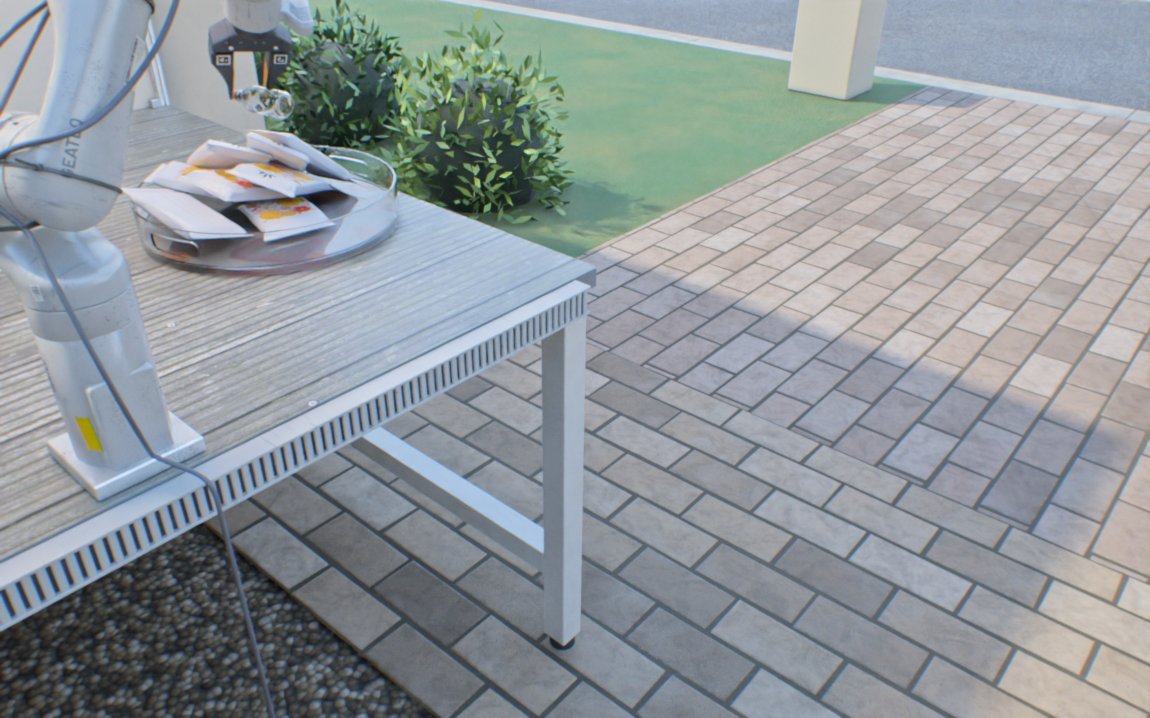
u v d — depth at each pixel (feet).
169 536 2.852
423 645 5.578
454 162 11.242
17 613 2.552
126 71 2.453
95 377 2.675
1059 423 7.738
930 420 7.756
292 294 4.012
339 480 6.968
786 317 9.355
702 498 6.829
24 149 2.304
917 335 9.056
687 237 11.143
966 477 7.080
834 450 7.366
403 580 6.052
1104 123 15.665
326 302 3.948
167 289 4.043
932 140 14.723
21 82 5.923
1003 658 5.538
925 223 11.627
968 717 5.164
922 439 7.515
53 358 2.636
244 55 7.259
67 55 2.322
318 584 6.018
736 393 8.089
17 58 5.857
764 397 8.049
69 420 2.765
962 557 6.300
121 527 2.705
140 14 2.451
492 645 5.580
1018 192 12.655
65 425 2.822
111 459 2.795
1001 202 12.315
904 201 12.302
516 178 11.459
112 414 2.740
